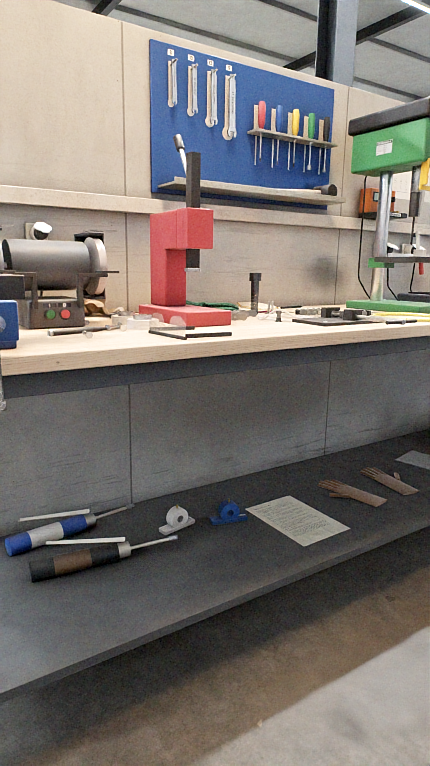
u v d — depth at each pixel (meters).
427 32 10.974
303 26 10.786
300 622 1.535
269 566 1.468
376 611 1.589
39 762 1.091
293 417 2.249
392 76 13.497
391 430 2.650
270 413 2.171
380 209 1.982
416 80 13.756
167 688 1.287
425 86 14.194
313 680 1.319
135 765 1.087
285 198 1.901
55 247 1.258
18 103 1.433
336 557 1.521
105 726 1.178
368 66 12.857
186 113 1.696
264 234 1.976
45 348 0.956
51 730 1.166
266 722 1.195
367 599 1.646
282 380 2.172
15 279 0.845
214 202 1.830
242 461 2.137
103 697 1.258
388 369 2.541
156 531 1.652
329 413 2.370
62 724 1.182
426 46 11.660
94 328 1.193
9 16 1.381
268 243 1.994
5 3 1.371
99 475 1.791
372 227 2.232
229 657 1.393
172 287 1.469
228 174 1.826
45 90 1.464
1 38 1.381
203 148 1.754
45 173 1.506
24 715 1.204
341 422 2.427
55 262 1.249
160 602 1.303
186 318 1.309
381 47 11.748
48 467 1.684
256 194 1.809
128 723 1.187
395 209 2.347
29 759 1.097
